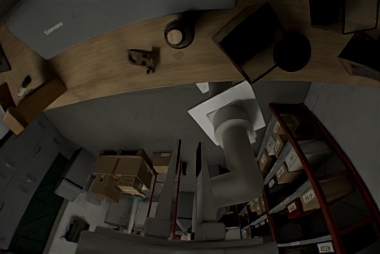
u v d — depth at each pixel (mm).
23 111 164
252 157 307
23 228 1081
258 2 153
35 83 246
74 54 211
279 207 1062
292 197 862
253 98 406
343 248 345
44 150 1408
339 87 734
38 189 1534
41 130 1379
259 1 152
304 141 928
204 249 61
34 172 1209
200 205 95
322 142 899
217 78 254
